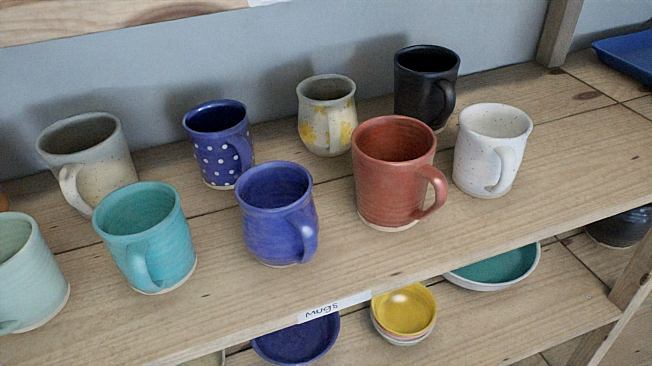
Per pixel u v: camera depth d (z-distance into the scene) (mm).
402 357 751
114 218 462
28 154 630
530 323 789
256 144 673
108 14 227
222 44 630
